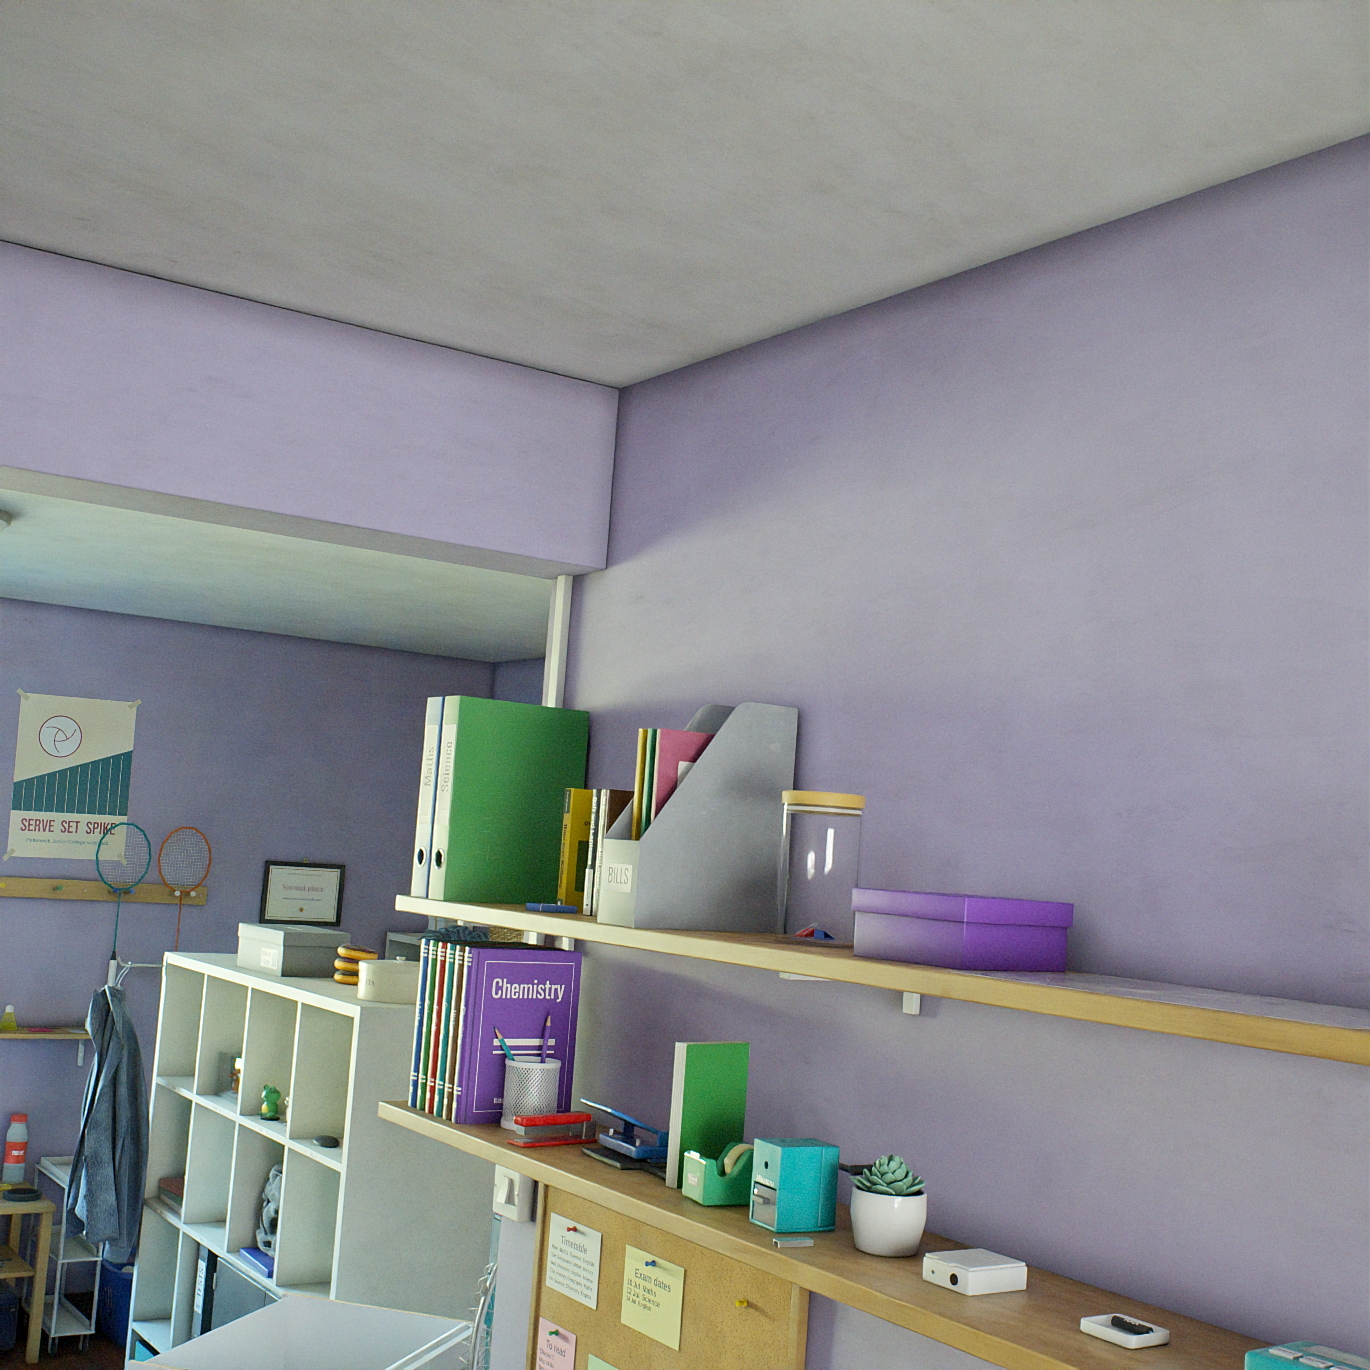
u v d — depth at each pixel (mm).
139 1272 5145
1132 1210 1798
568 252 2215
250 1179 4620
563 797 2765
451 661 7358
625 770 2710
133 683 6616
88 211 2190
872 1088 2151
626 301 2397
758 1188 2025
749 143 1836
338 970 4782
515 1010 2620
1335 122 1688
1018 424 2068
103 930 6517
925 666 2157
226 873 6785
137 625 6633
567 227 2126
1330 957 1638
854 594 2289
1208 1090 1736
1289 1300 1633
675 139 1840
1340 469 1689
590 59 1666
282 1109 4676
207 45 1695
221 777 6790
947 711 2115
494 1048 2598
